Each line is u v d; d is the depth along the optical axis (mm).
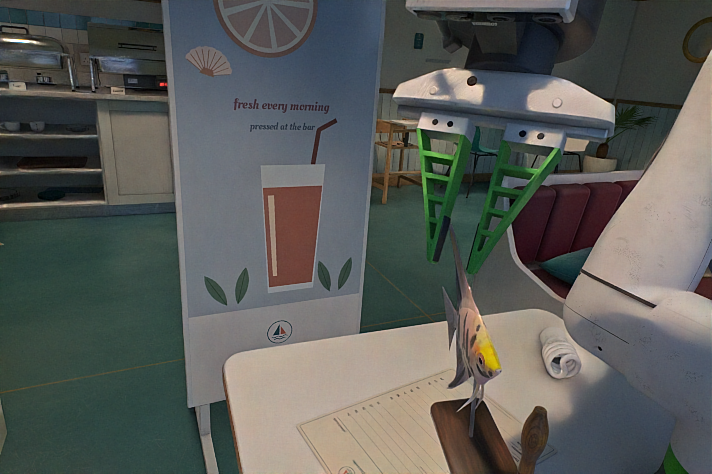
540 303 1744
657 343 532
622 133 6024
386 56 4667
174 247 3137
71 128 3403
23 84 3109
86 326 2195
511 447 655
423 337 906
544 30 308
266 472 589
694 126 582
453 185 336
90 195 3691
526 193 310
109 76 3771
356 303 1623
